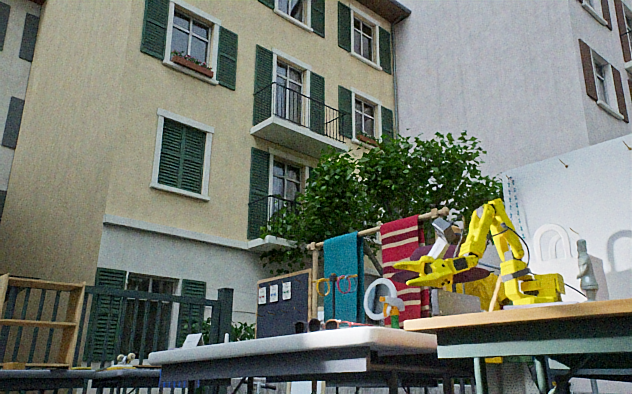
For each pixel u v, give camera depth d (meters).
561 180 1.664
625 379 2.366
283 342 1.669
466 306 1.353
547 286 1.262
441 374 1.883
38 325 4.103
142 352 5.357
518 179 1.765
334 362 1.556
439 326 1.263
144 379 4.133
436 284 1.214
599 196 1.576
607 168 1.579
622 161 1.555
